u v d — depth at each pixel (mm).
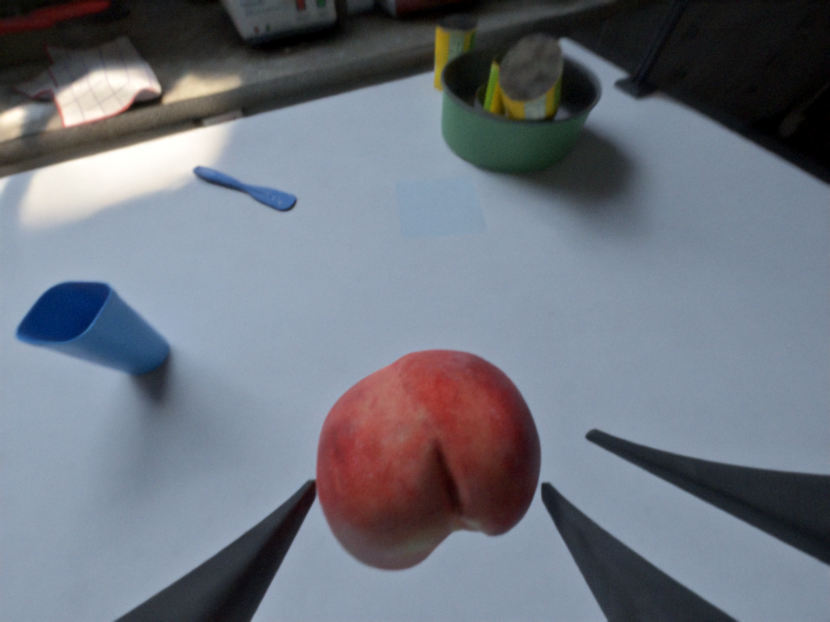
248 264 428
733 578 260
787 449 310
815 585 258
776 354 361
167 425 322
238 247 443
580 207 483
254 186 498
